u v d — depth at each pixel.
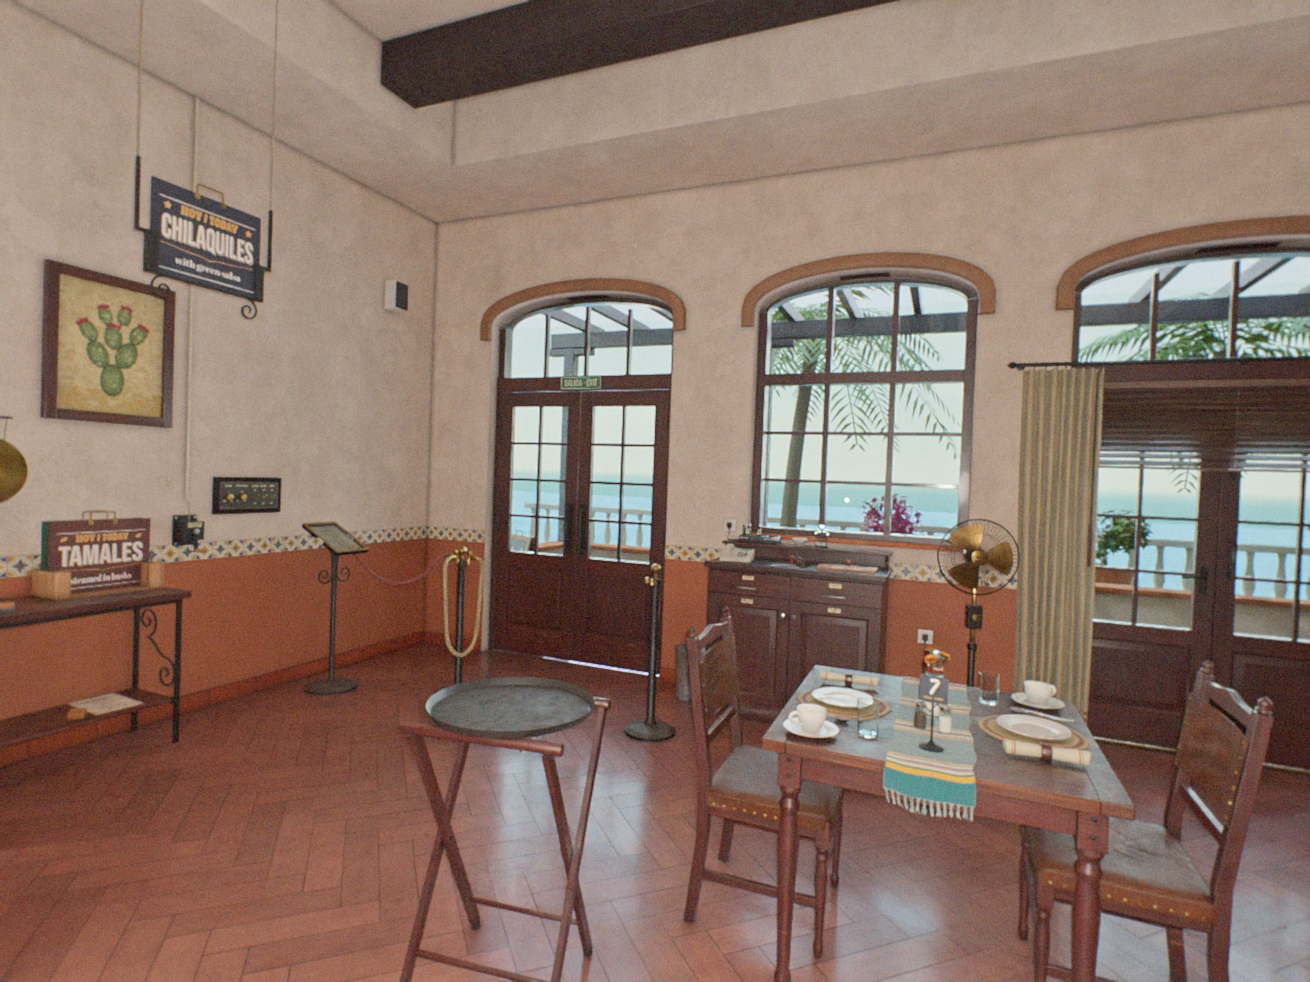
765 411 4.917
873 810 3.176
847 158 4.444
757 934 2.276
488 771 3.436
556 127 4.451
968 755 1.915
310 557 4.851
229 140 4.190
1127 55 3.299
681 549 5.015
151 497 3.862
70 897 2.333
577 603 5.462
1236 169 3.749
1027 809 1.776
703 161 4.562
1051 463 3.993
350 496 5.156
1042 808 1.762
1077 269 3.999
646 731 3.954
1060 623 3.969
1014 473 4.172
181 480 4.010
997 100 3.720
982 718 2.222
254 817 2.905
